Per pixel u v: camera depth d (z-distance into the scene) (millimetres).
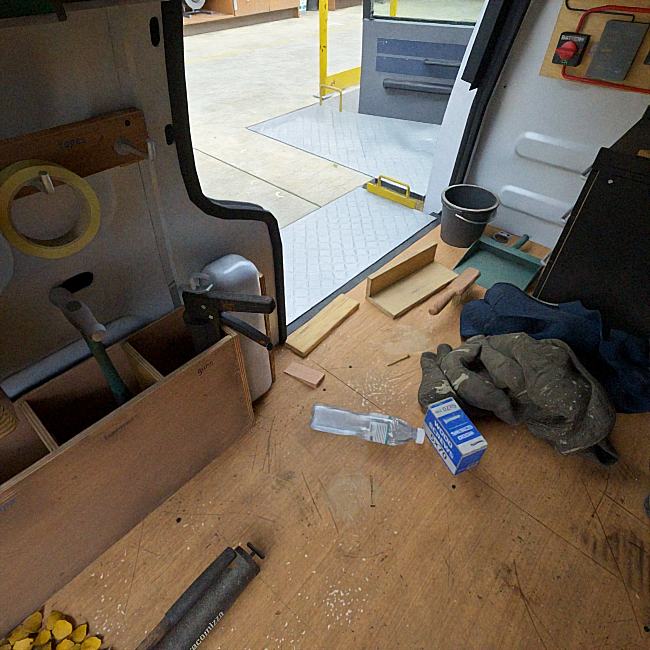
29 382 688
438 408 895
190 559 765
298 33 4102
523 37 1235
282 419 976
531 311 1027
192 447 820
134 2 405
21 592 663
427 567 757
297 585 736
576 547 783
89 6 381
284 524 808
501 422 973
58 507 634
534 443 935
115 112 513
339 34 4078
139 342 770
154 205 653
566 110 1255
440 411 889
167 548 778
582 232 1019
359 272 1371
